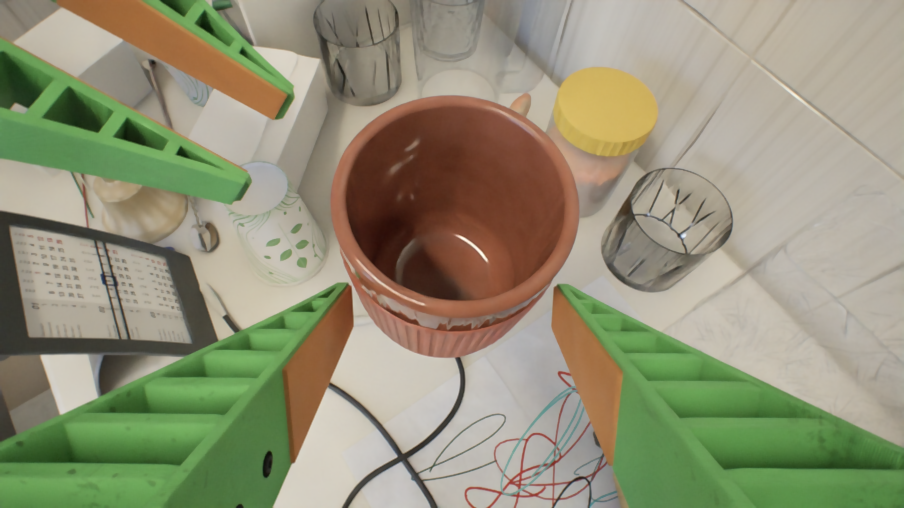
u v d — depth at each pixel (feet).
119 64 1.716
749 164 1.532
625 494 0.327
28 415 3.152
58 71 0.398
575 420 1.417
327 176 1.753
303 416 0.372
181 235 1.622
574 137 1.389
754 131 1.463
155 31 0.482
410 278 0.749
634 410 0.312
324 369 0.433
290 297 1.544
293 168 1.635
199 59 0.503
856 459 0.255
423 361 1.474
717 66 1.458
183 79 1.725
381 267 0.735
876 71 1.137
